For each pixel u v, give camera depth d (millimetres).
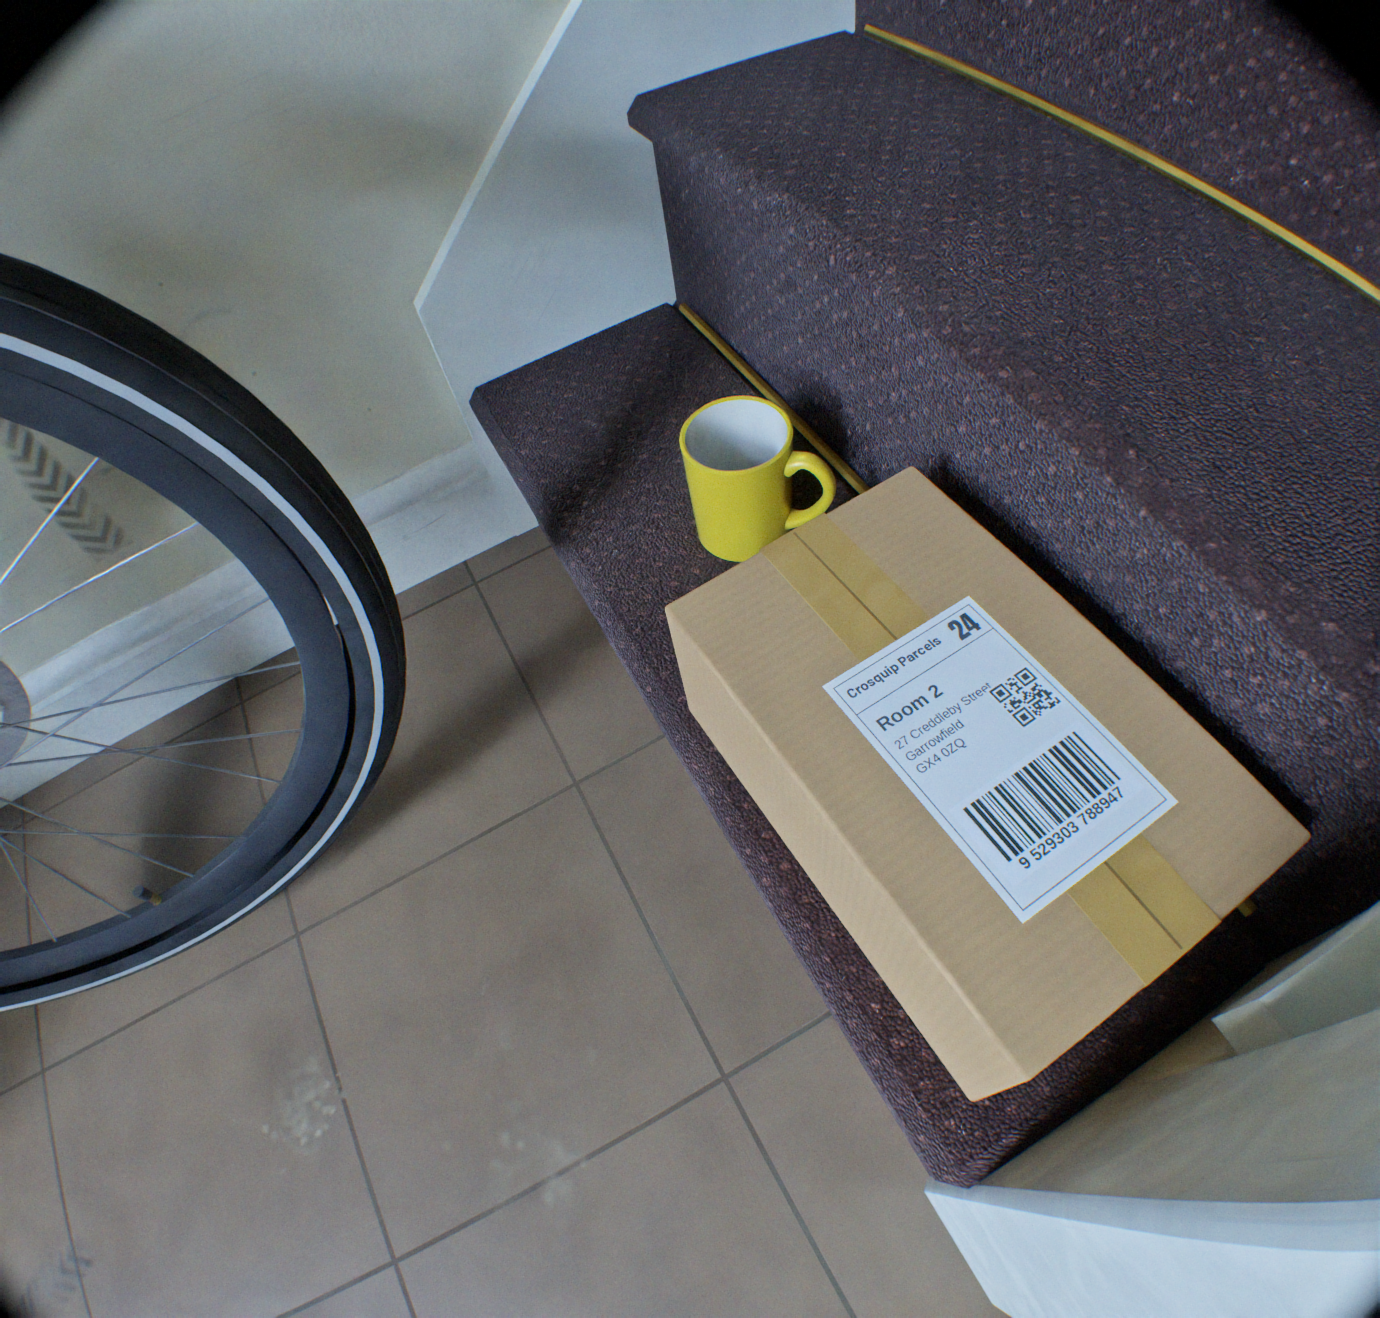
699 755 543
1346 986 243
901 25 626
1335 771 344
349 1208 601
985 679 406
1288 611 316
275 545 454
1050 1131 409
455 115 604
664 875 713
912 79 600
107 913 763
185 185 544
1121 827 357
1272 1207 135
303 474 426
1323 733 341
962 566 445
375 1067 657
